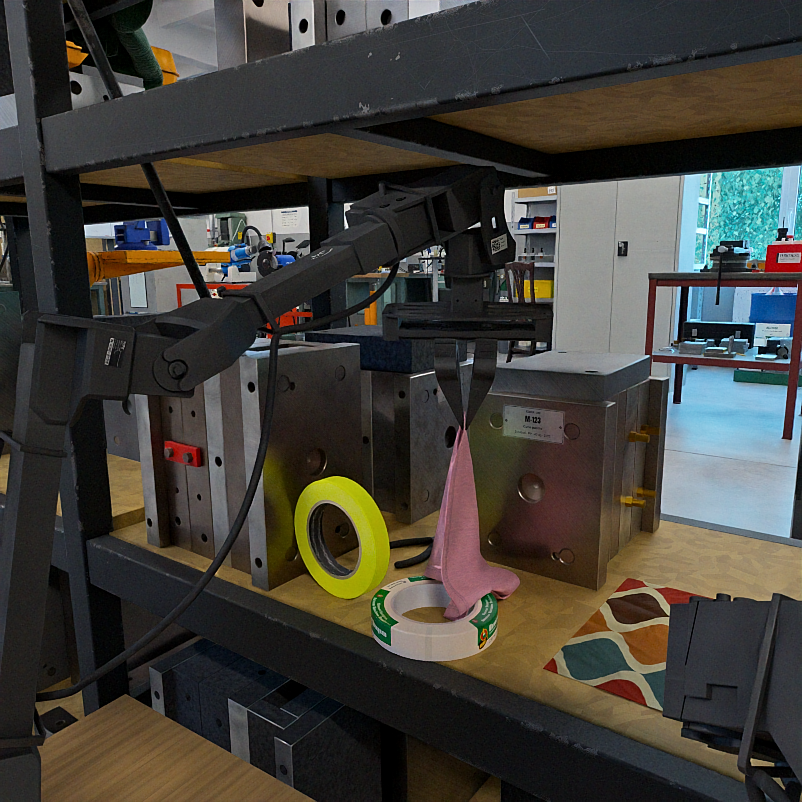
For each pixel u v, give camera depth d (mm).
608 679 557
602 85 423
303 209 8870
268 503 703
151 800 616
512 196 6715
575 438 703
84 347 372
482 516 780
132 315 1331
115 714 735
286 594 712
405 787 905
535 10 418
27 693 402
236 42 879
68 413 389
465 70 452
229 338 418
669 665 275
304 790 767
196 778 642
